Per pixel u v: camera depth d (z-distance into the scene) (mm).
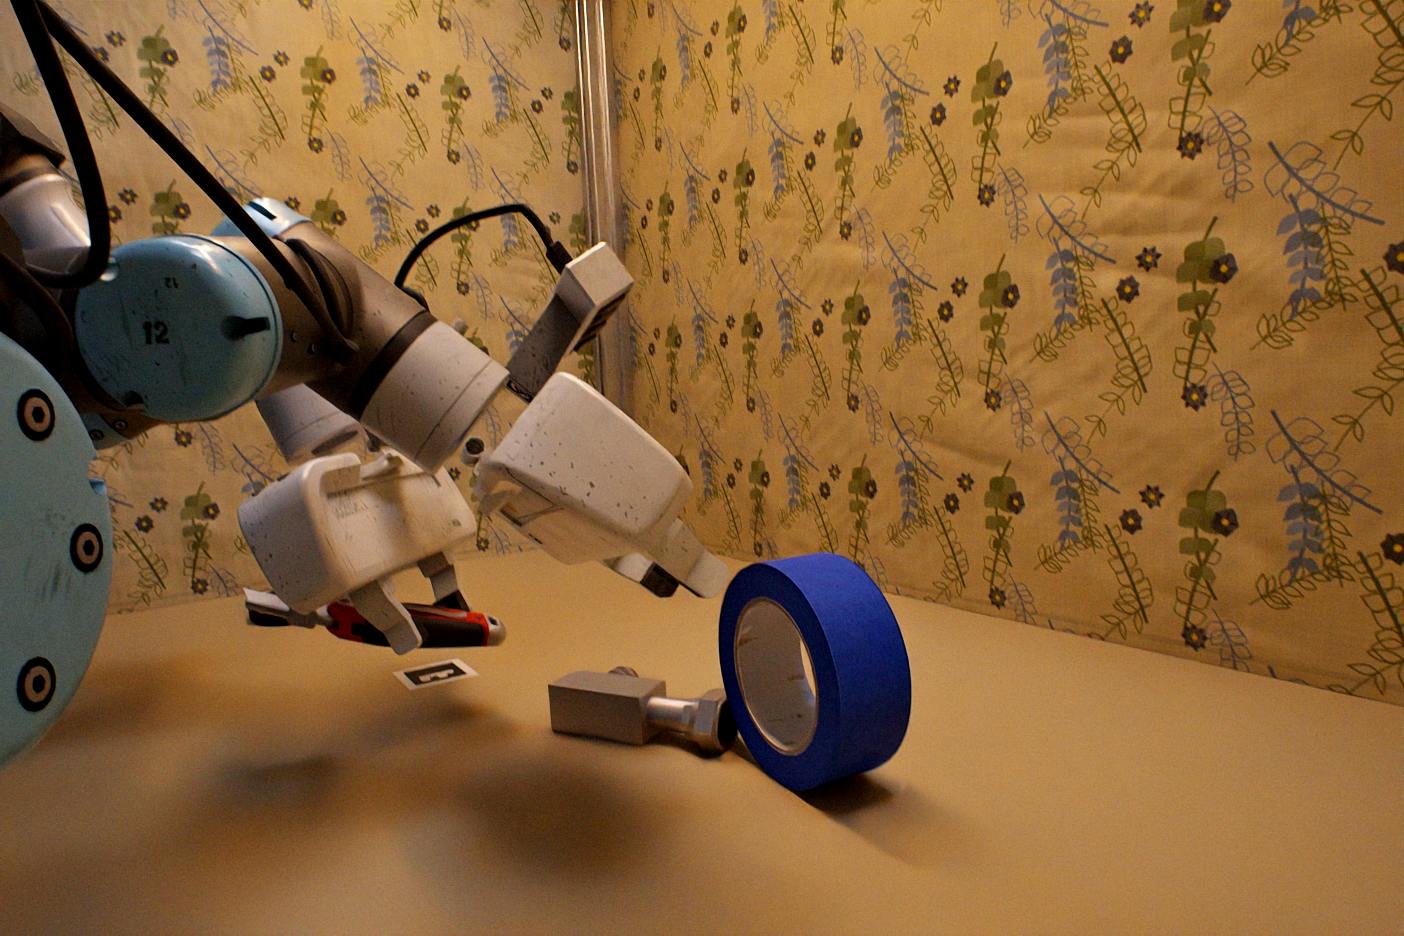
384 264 1071
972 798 428
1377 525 502
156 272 277
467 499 1144
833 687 405
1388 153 478
